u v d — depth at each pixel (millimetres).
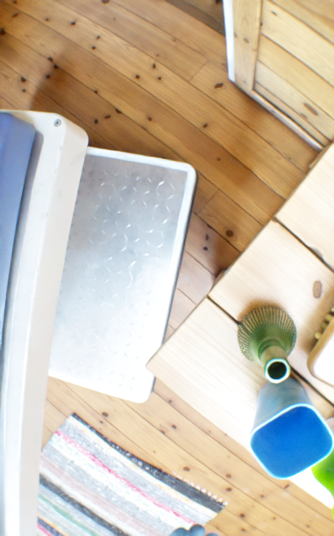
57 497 1258
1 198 229
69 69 1137
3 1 1161
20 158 239
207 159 1091
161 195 935
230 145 1078
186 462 1167
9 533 288
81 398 1210
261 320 353
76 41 1127
